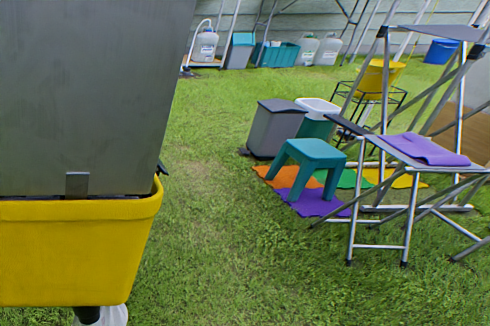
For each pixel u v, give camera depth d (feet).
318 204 6.471
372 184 7.016
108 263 1.264
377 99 7.436
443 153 4.396
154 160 1.011
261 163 7.700
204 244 5.658
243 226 6.025
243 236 5.810
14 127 0.939
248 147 8.195
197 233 5.884
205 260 5.291
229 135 9.091
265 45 14.467
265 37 13.662
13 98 0.885
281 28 14.855
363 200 6.627
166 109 0.906
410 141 4.767
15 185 1.069
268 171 7.114
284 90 11.882
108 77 0.851
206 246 5.618
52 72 0.842
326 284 4.878
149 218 1.152
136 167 1.027
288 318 4.459
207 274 5.124
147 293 4.845
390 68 6.995
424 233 5.777
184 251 5.528
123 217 1.114
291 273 5.102
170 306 4.593
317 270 5.109
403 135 4.888
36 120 0.926
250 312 4.570
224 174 7.427
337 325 4.397
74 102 0.893
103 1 0.743
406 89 11.686
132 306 4.650
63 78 0.852
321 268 5.199
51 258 1.246
